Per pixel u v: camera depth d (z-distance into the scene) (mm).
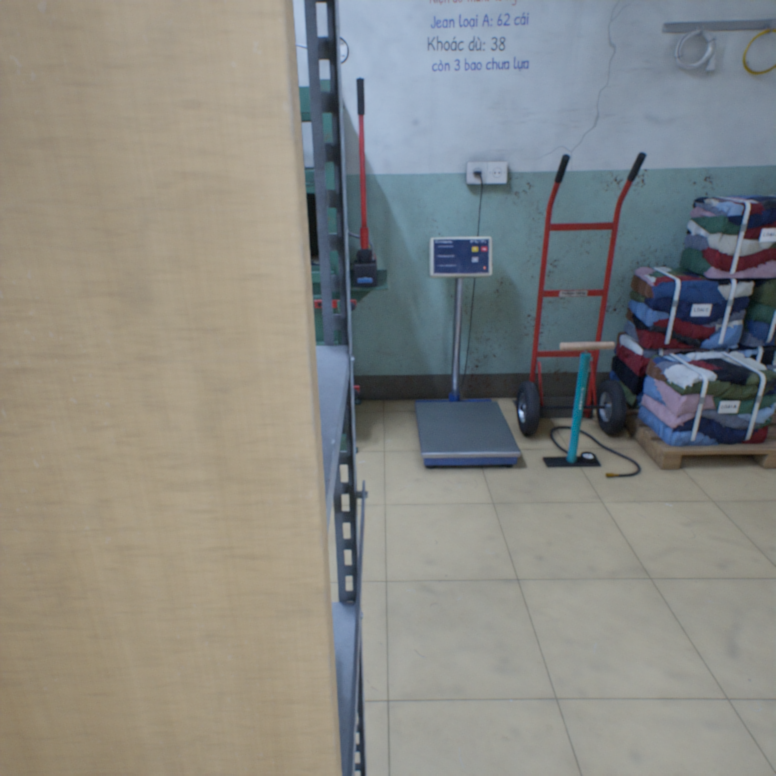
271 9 189
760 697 1377
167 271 222
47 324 229
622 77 2406
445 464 2311
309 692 312
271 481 260
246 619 291
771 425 2662
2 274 222
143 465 255
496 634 1546
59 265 220
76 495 261
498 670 1442
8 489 259
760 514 2034
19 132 202
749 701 1367
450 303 2774
